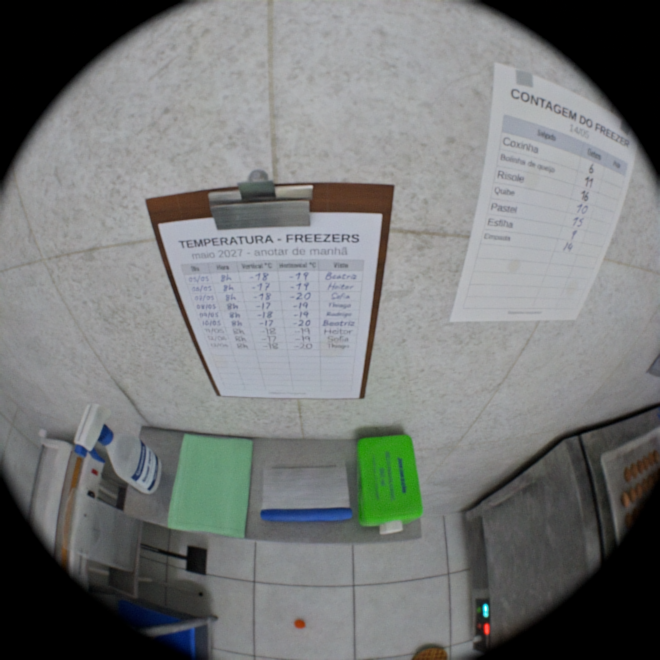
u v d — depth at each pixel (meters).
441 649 0.803
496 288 0.342
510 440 0.682
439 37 0.157
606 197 0.239
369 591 1.108
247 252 0.308
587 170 0.222
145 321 0.378
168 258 0.307
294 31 0.159
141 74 0.166
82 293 0.338
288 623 0.977
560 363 0.458
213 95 0.196
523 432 0.655
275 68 0.184
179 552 1.182
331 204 0.274
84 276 0.319
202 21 0.140
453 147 0.232
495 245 0.302
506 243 0.299
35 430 0.728
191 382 0.475
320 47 0.172
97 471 0.729
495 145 0.225
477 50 0.160
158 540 1.206
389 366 0.446
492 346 0.420
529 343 0.417
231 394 0.489
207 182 0.255
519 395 0.524
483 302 0.356
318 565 1.208
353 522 0.495
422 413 0.547
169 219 0.275
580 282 0.329
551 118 0.192
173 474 0.538
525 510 0.767
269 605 1.042
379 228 0.291
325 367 0.439
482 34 0.147
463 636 0.859
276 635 0.922
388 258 0.320
